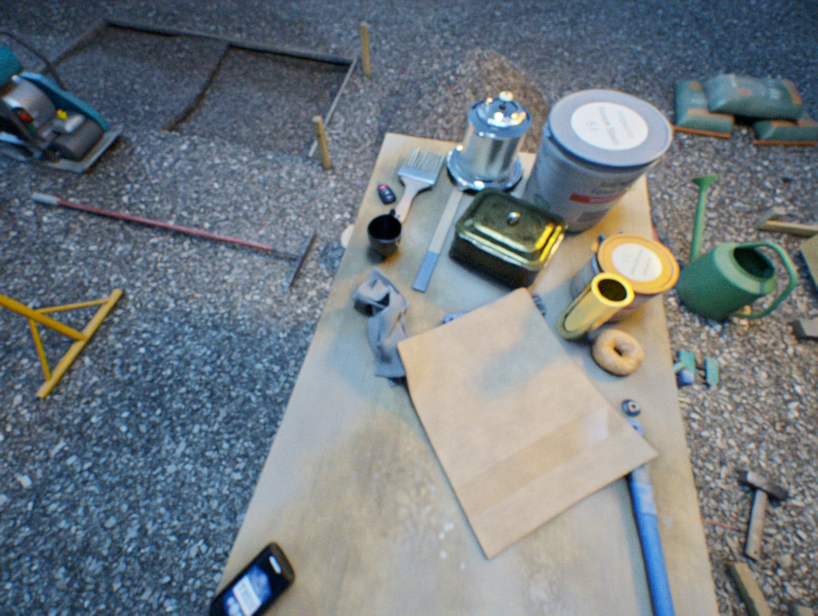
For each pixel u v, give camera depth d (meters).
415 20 2.891
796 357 1.531
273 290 1.678
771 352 1.541
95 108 2.372
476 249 0.720
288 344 1.552
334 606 0.507
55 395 1.445
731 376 1.483
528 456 0.594
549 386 0.651
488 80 1.860
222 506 1.260
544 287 0.760
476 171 0.860
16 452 1.352
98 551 1.204
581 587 0.518
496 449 0.598
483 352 0.682
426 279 0.762
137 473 1.314
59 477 1.312
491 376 0.660
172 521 1.240
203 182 2.025
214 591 1.152
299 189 2.007
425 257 0.791
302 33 2.790
